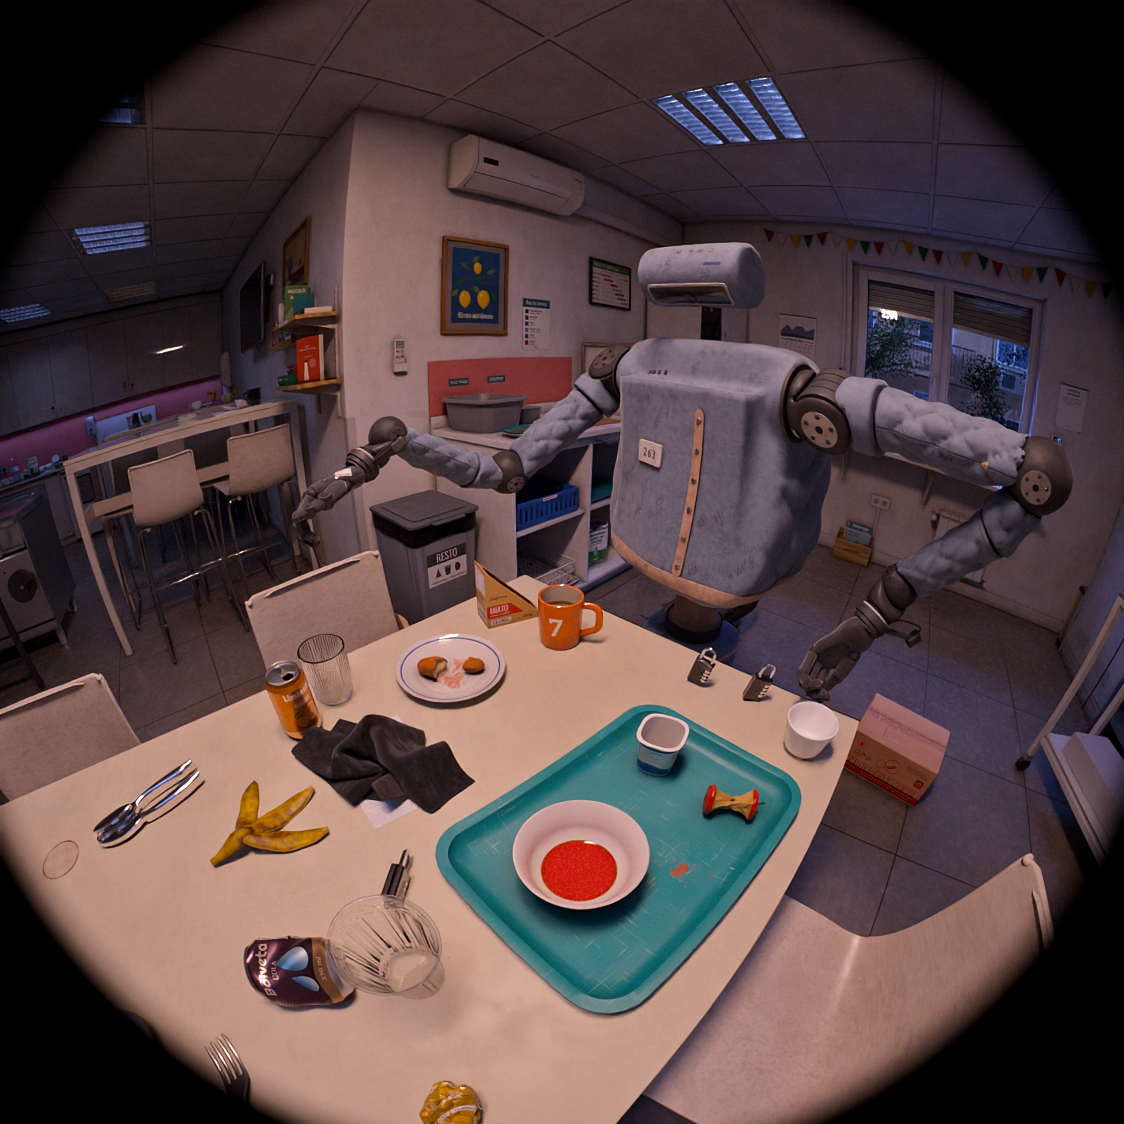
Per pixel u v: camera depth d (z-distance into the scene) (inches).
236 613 86.67
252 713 24.49
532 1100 7.39
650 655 32.44
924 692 63.37
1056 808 32.44
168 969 8.64
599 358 36.49
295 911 13.31
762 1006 16.30
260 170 58.23
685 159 71.69
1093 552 61.48
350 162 50.73
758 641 82.68
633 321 117.97
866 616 22.43
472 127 60.08
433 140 58.46
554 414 37.08
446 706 27.27
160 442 63.60
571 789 21.54
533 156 67.18
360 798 19.66
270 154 53.15
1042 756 41.57
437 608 77.48
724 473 26.95
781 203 85.78
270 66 29.01
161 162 40.52
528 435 37.45
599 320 108.00
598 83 44.76
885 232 79.55
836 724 21.74
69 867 10.42
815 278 100.66
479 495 79.46
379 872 16.23
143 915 10.23
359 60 33.19
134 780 16.84
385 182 56.94
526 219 81.07
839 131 43.80
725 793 19.71
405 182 59.46
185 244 82.88
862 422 18.85
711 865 16.77
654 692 28.76
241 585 98.47
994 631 77.72
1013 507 12.99
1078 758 29.77
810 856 40.11
